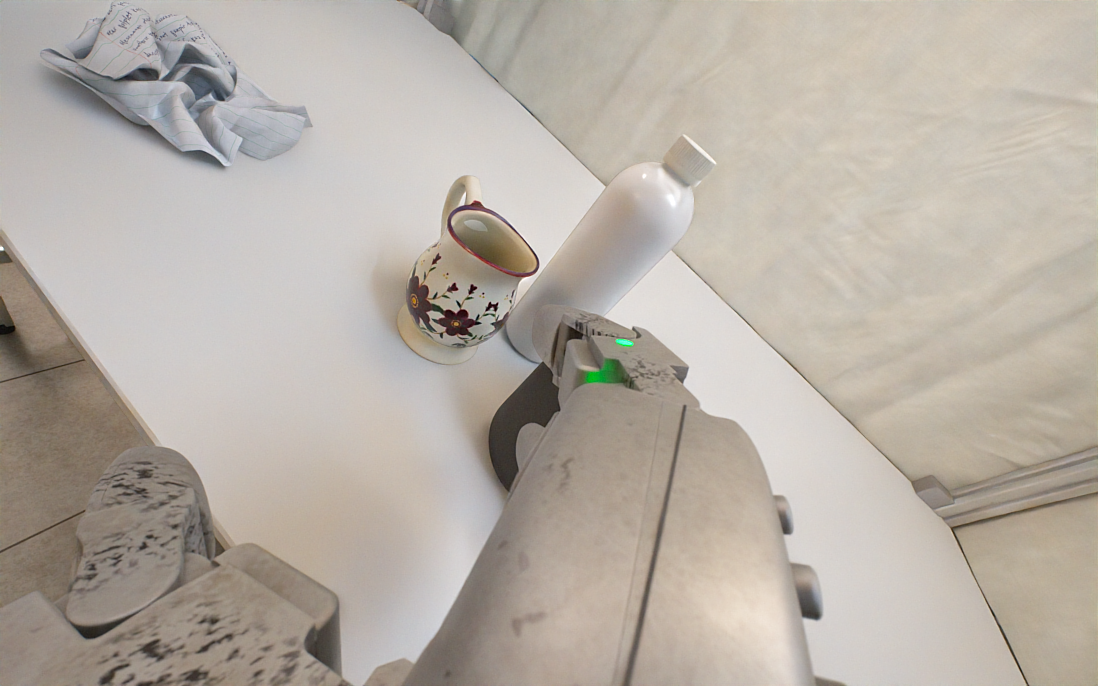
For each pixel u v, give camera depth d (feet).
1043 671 1.572
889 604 1.359
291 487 0.598
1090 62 1.567
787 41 1.991
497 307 0.806
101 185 0.727
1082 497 1.939
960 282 1.988
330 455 0.657
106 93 0.818
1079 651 1.548
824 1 1.875
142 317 0.629
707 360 1.806
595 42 2.444
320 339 0.780
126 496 0.227
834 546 1.397
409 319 0.905
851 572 1.351
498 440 0.774
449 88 2.168
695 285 2.441
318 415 0.687
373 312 0.897
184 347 0.636
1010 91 1.687
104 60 0.784
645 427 0.182
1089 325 1.815
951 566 1.900
